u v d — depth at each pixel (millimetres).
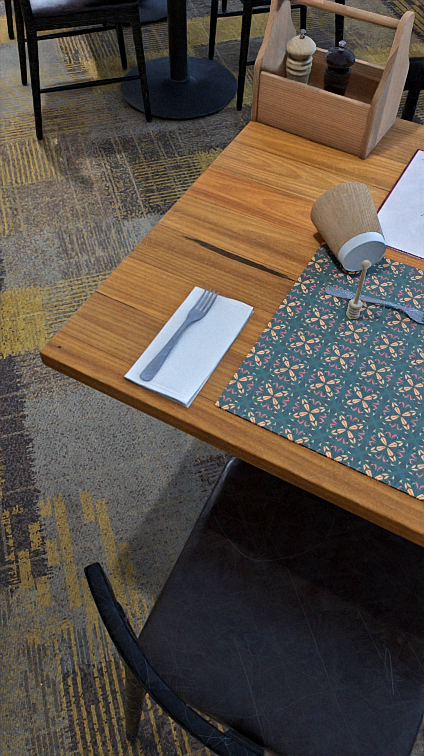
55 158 2453
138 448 1691
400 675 933
